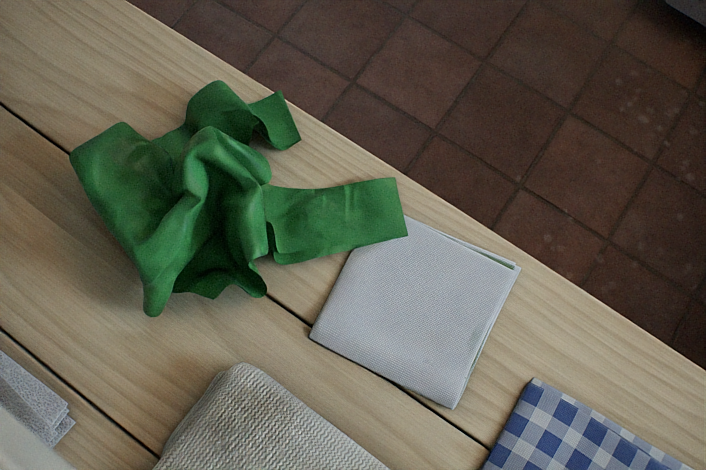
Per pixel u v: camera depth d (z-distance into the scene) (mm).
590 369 549
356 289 562
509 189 1444
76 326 561
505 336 557
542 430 528
